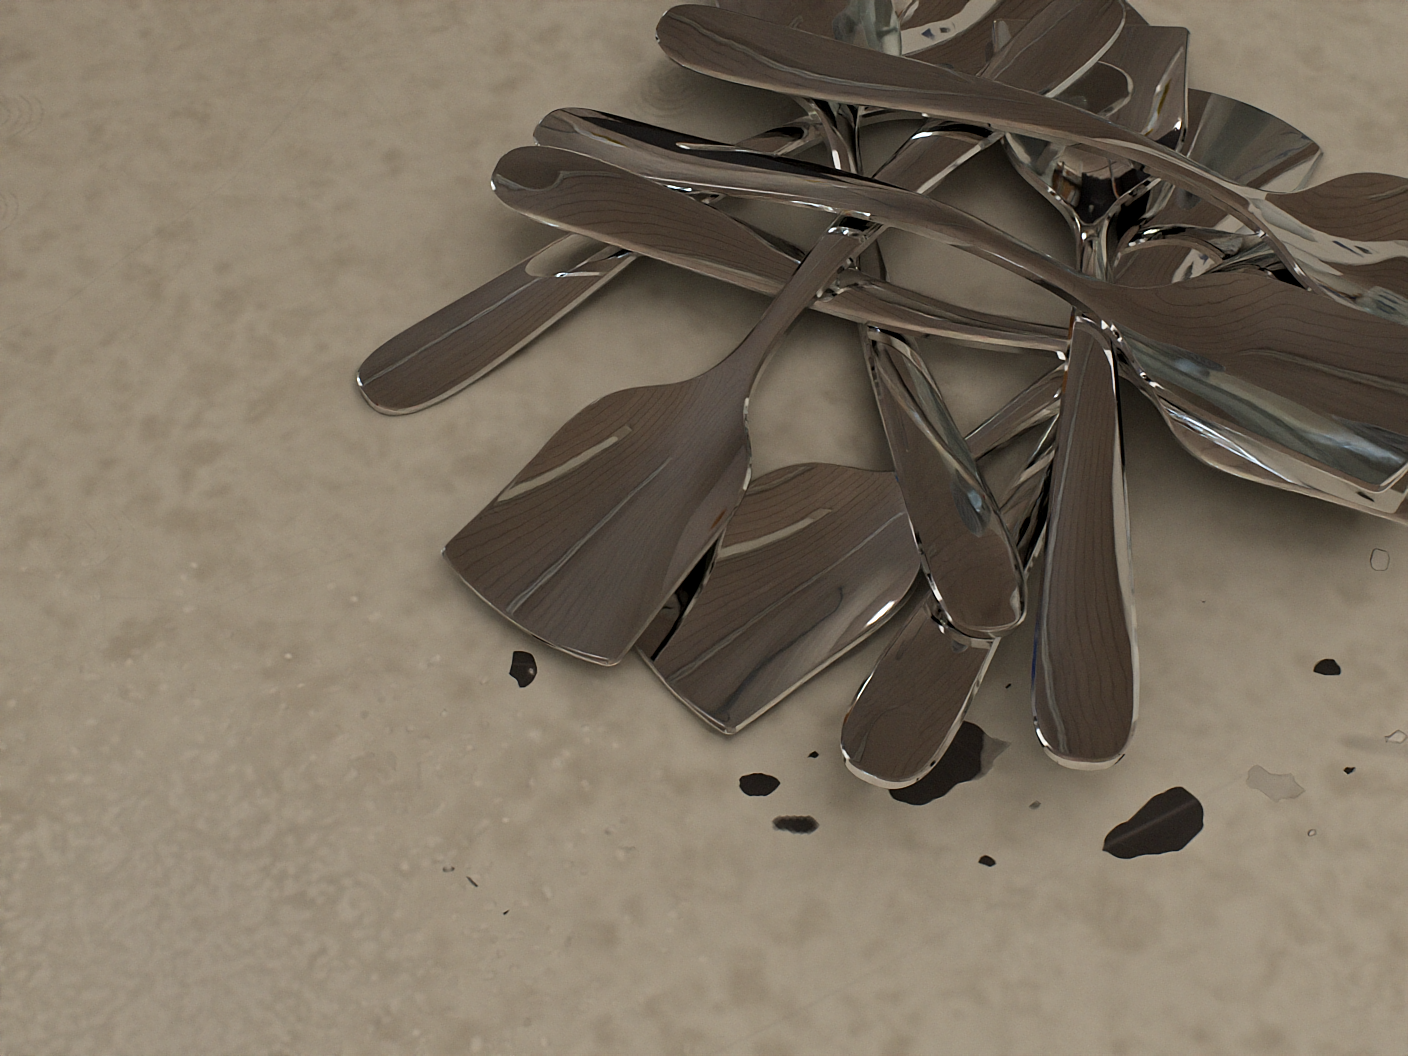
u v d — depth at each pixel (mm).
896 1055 305
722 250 366
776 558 347
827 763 329
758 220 386
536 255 375
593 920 316
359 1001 310
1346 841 322
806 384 367
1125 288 351
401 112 400
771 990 311
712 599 343
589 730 333
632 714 334
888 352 361
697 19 389
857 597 342
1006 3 410
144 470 359
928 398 355
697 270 365
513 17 412
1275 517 352
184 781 329
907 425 350
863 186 362
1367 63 405
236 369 369
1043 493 350
